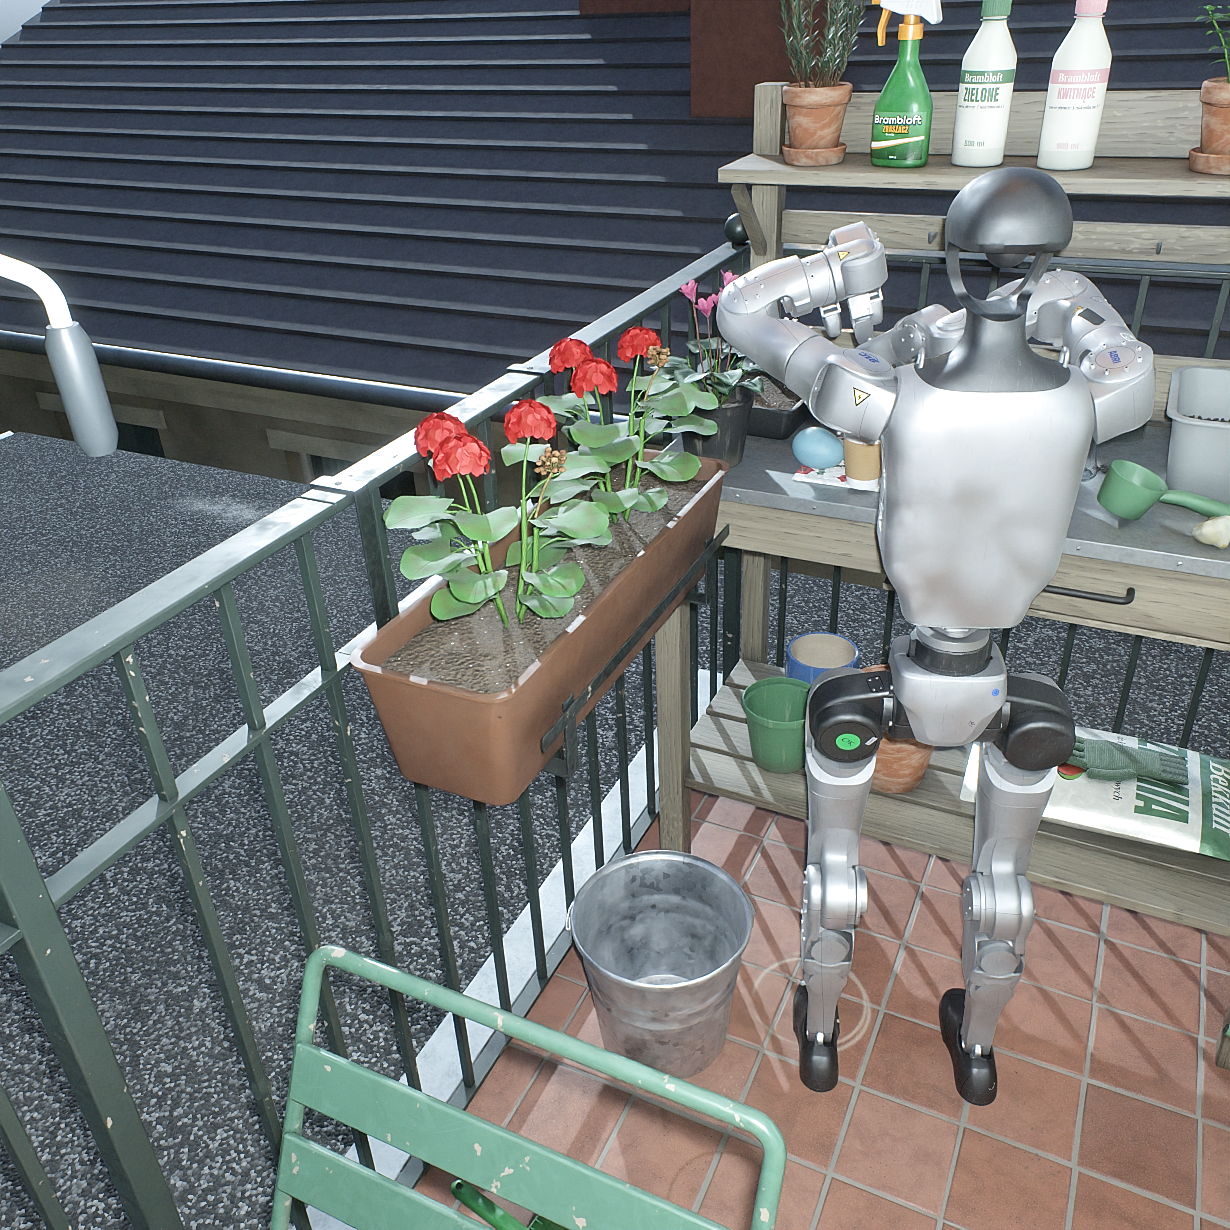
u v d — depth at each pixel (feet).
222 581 3.024
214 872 6.851
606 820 7.046
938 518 3.857
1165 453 5.265
